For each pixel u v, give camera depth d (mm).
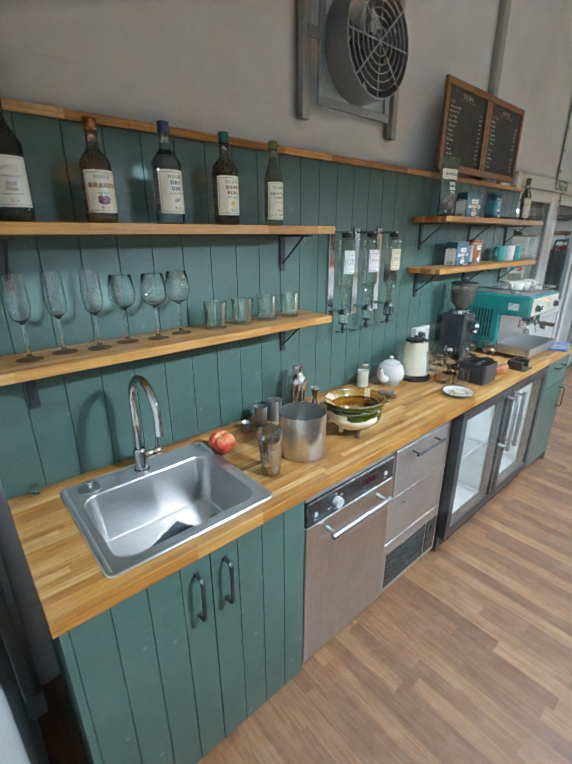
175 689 1131
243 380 1691
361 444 1535
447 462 2051
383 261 2093
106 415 1348
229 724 1344
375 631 1803
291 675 1524
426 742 1404
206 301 1483
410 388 2093
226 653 1237
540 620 1850
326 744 1400
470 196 2240
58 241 1130
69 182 1111
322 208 1731
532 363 2494
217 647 1209
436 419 1741
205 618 1084
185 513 1419
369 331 2168
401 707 1510
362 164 1801
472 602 1943
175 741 1188
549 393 2819
